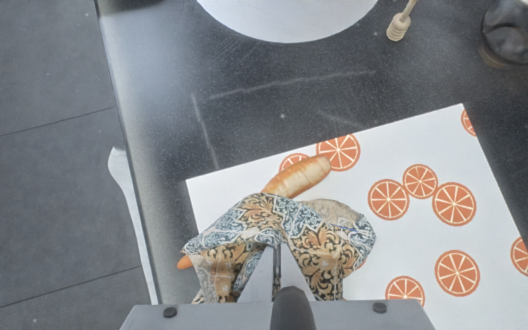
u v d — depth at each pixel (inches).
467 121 16.67
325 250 13.88
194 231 15.43
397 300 6.41
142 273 49.93
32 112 55.01
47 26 58.32
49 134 54.26
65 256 50.31
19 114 54.91
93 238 50.91
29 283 49.46
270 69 17.17
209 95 16.83
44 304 48.88
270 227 11.45
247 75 17.09
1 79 56.15
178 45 17.40
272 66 17.21
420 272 15.12
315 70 17.19
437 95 16.98
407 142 16.40
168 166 16.05
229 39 17.50
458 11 18.01
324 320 6.00
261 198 13.99
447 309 14.81
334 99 16.87
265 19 17.73
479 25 17.84
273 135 16.43
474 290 14.99
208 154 16.20
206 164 16.09
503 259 15.29
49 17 58.69
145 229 15.42
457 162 16.22
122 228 51.27
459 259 15.26
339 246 14.01
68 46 57.57
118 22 17.64
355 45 17.52
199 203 15.67
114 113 55.14
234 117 16.61
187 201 15.71
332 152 16.25
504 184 16.05
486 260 15.27
